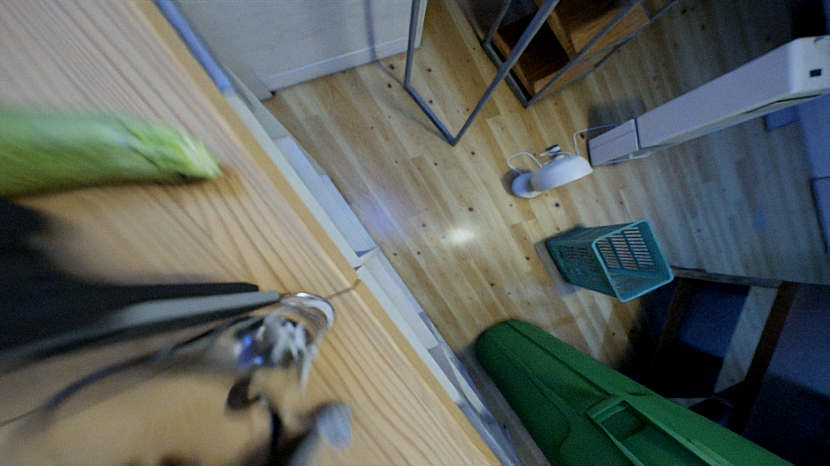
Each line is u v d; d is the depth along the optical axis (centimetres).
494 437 18.5
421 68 86.4
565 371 66.3
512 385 74.4
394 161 89.8
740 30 103.9
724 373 134.0
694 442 39.0
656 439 42.8
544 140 97.6
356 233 56.7
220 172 7.5
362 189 89.5
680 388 108.1
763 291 129.2
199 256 8.6
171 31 9.2
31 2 6.9
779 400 77.0
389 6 66.7
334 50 74.1
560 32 67.7
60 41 7.1
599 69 96.7
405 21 73.2
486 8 86.8
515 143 95.9
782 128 115.1
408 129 88.9
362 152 87.6
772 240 124.8
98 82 7.4
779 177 119.3
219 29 56.8
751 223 120.9
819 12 108.6
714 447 39.8
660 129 74.7
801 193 123.0
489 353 93.4
